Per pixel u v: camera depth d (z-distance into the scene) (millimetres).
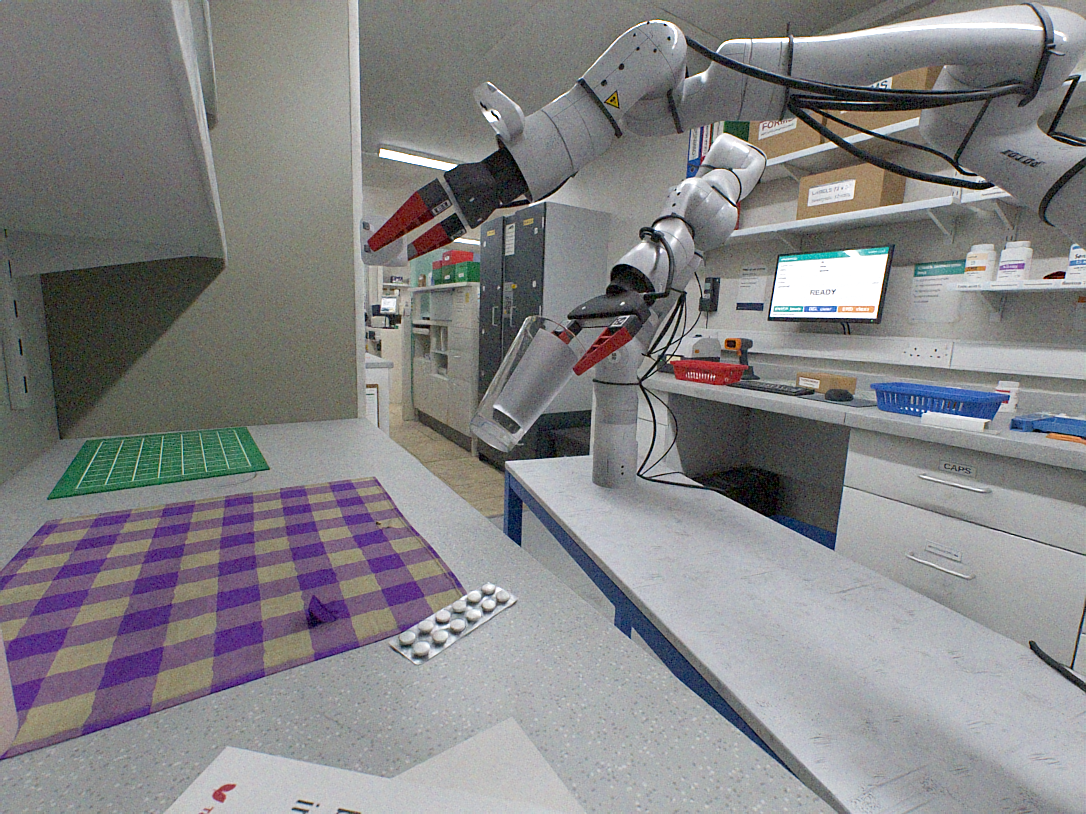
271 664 304
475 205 502
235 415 923
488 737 258
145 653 310
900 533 1291
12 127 253
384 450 798
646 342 1056
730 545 795
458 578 415
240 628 337
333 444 823
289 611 359
